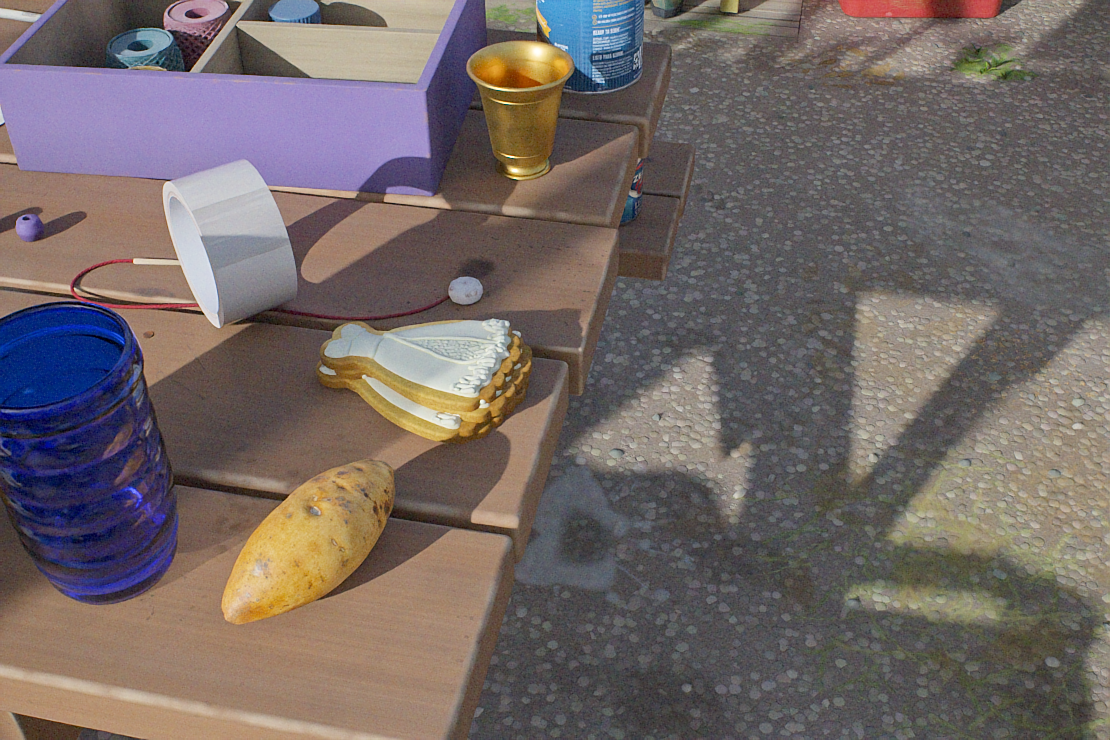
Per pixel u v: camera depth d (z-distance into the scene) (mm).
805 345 1968
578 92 1037
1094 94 2581
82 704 610
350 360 745
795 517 1694
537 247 873
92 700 605
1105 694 1474
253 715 589
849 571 1622
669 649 1531
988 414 1845
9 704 625
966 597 1588
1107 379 1903
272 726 587
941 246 2169
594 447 1798
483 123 1003
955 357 1944
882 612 1571
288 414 746
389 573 653
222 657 613
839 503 1713
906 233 2199
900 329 1997
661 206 1460
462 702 598
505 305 824
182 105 900
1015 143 2431
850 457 1780
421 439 729
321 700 595
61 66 901
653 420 1840
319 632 625
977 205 2266
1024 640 1536
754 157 2391
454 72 954
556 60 918
